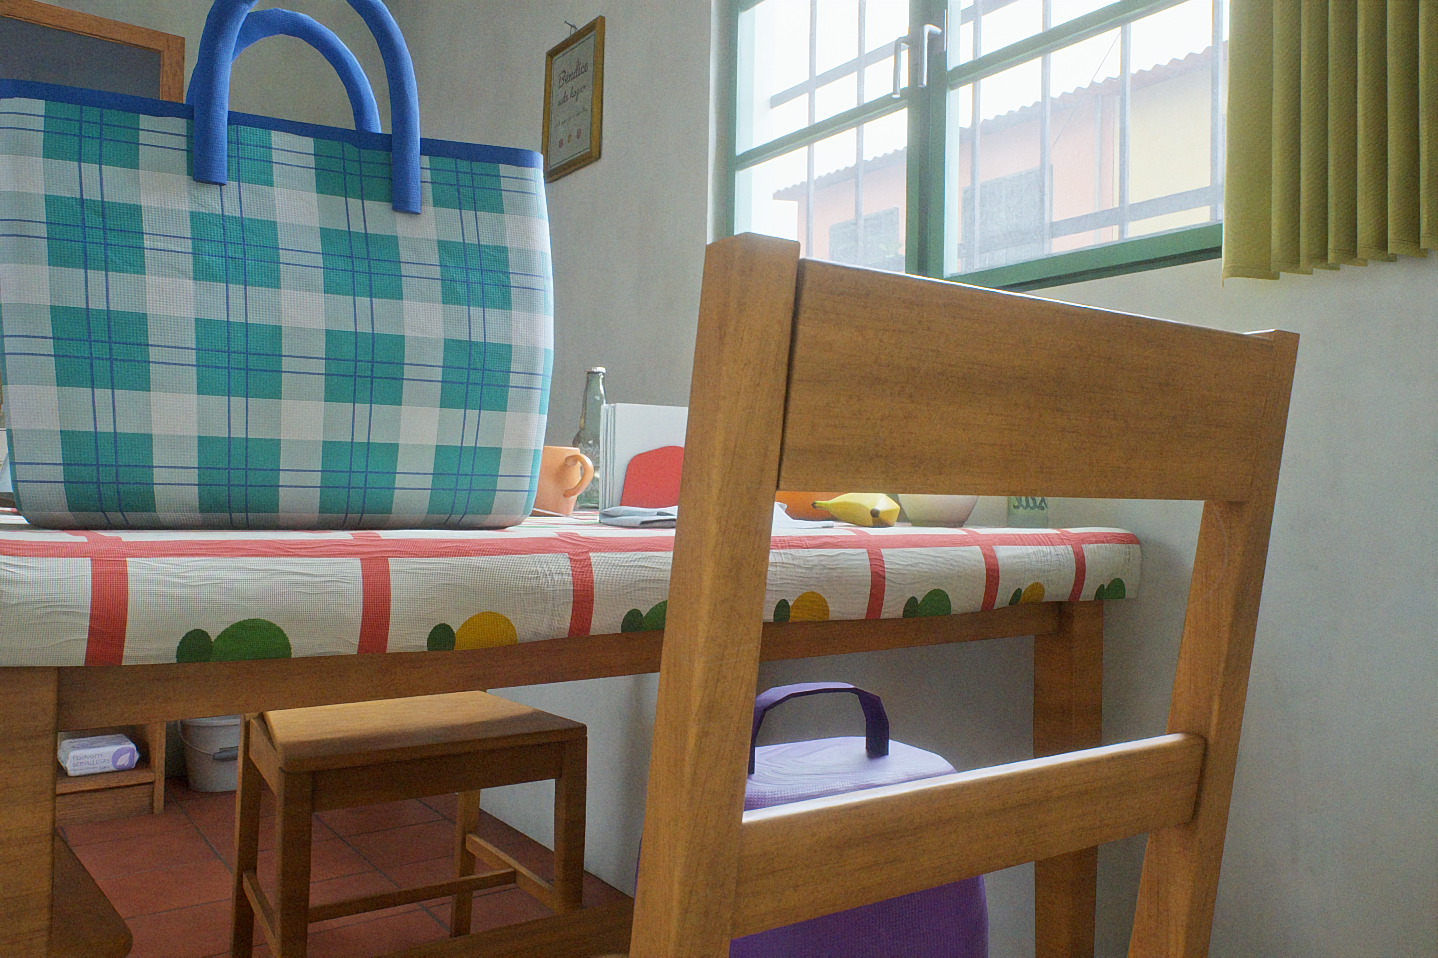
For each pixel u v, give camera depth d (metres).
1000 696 1.383
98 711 0.631
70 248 0.720
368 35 3.201
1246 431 0.585
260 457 0.778
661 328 2.045
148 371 0.736
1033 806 0.537
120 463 0.730
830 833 0.462
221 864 2.220
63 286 0.714
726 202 1.932
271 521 0.789
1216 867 0.632
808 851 0.457
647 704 2.052
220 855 2.276
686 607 0.415
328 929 1.904
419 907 2.010
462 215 0.866
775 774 0.622
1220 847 0.631
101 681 0.632
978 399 0.468
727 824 0.426
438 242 0.852
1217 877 0.634
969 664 1.425
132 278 0.735
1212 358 0.557
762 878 0.445
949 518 1.224
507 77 2.624
